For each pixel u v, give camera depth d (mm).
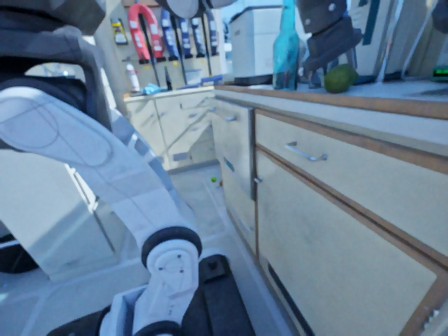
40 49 242
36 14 240
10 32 228
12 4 210
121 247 1284
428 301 264
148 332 546
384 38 508
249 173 748
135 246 1289
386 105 263
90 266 1128
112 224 1189
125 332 614
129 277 1087
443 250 236
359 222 341
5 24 228
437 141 222
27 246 968
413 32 527
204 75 2244
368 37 534
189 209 526
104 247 1102
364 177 312
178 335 596
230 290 773
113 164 313
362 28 543
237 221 1185
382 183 287
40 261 1022
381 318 345
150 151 439
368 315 372
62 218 961
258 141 658
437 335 290
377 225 312
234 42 940
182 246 414
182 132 1975
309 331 610
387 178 279
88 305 973
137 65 2011
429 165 228
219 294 763
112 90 2104
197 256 442
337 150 351
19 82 255
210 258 849
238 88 729
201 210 1561
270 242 762
